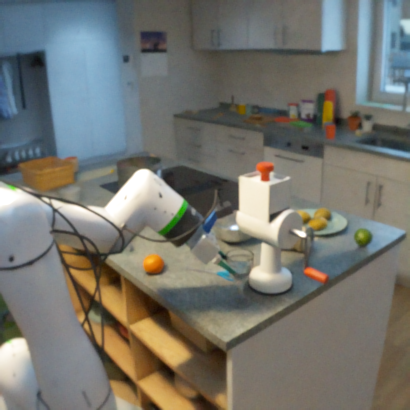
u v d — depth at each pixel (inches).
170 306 45.56
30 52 216.95
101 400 28.88
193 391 57.61
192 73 172.86
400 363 84.58
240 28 145.89
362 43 129.21
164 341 55.12
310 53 142.64
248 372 42.83
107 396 29.58
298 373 49.81
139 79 158.03
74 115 232.41
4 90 203.34
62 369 26.31
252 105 161.37
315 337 50.09
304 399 52.87
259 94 165.86
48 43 212.20
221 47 155.62
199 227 41.40
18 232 21.82
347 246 56.45
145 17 152.63
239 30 146.51
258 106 164.21
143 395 63.47
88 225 36.43
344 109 138.23
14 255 22.18
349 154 114.19
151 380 62.19
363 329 58.99
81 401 27.55
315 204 71.52
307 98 148.72
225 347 39.24
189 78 172.55
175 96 170.45
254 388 44.39
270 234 43.48
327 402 57.96
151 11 153.50
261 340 42.79
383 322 63.46
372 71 136.64
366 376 65.19
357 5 124.20
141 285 49.86
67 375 26.55
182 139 172.06
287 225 43.48
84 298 79.85
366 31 129.20
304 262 43.24
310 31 124.42
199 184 83.01
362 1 124.25
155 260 50.49
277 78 156.82
